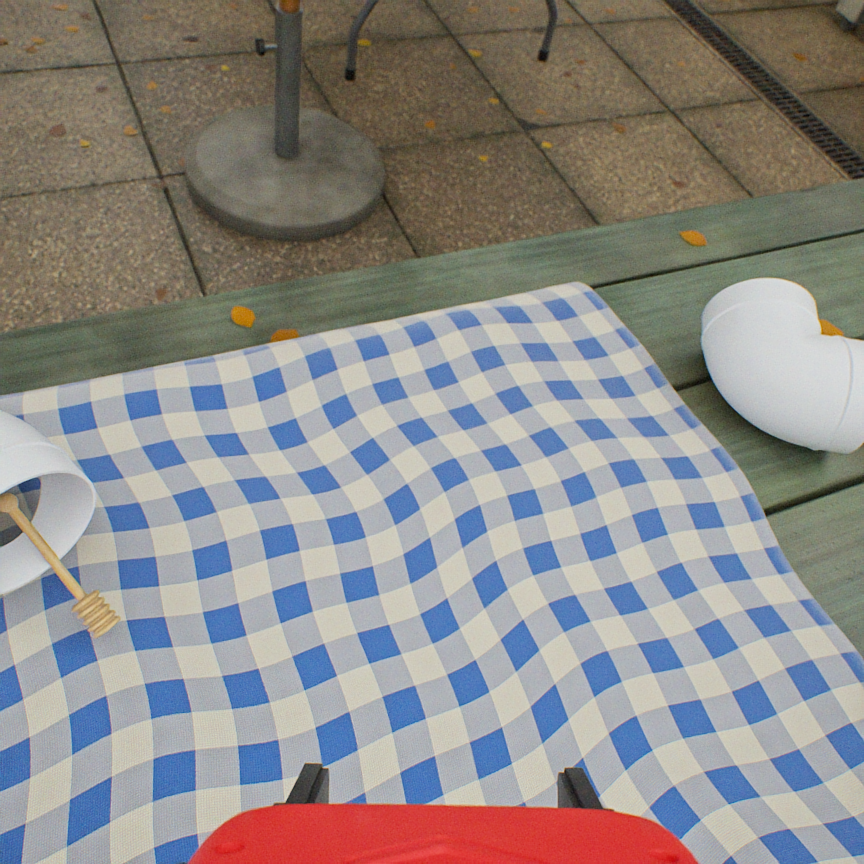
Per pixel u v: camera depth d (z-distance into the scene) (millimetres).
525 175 2240
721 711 611
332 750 557
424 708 583
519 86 2505
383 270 1285
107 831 510
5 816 508
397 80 2431
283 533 649
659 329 848
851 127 2630
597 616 644
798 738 607
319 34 2523
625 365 809
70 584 551
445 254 1327
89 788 523
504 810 180
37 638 574
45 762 529
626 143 2400
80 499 555
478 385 768
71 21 2381
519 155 2291
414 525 670
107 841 507
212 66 2339
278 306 1209
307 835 167
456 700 589
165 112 2187
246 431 700
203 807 526
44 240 1847
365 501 677
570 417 761
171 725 552
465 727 579
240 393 714
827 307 906
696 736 598
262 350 748
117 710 553
